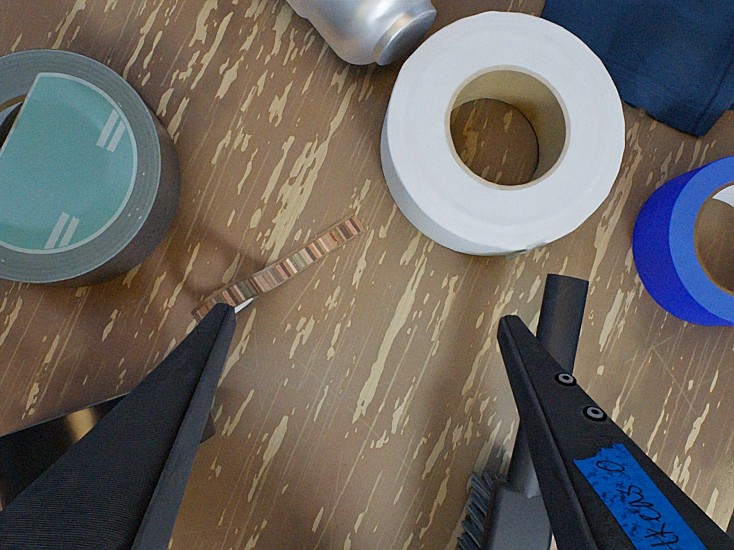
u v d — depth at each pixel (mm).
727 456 435
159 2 436
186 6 437
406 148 383
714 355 440
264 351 423
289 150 433
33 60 377
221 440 417
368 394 425
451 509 422
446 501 422
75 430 296
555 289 364
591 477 97
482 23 391
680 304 413
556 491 101
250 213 429
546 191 386
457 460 425
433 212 381
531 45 393
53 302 417
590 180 387
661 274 411
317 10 378
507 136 443
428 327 430
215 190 429
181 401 111
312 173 433
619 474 98
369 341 427
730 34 446
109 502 88
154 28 434
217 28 437
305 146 434
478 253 422
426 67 387
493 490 365
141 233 380
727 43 445
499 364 431
